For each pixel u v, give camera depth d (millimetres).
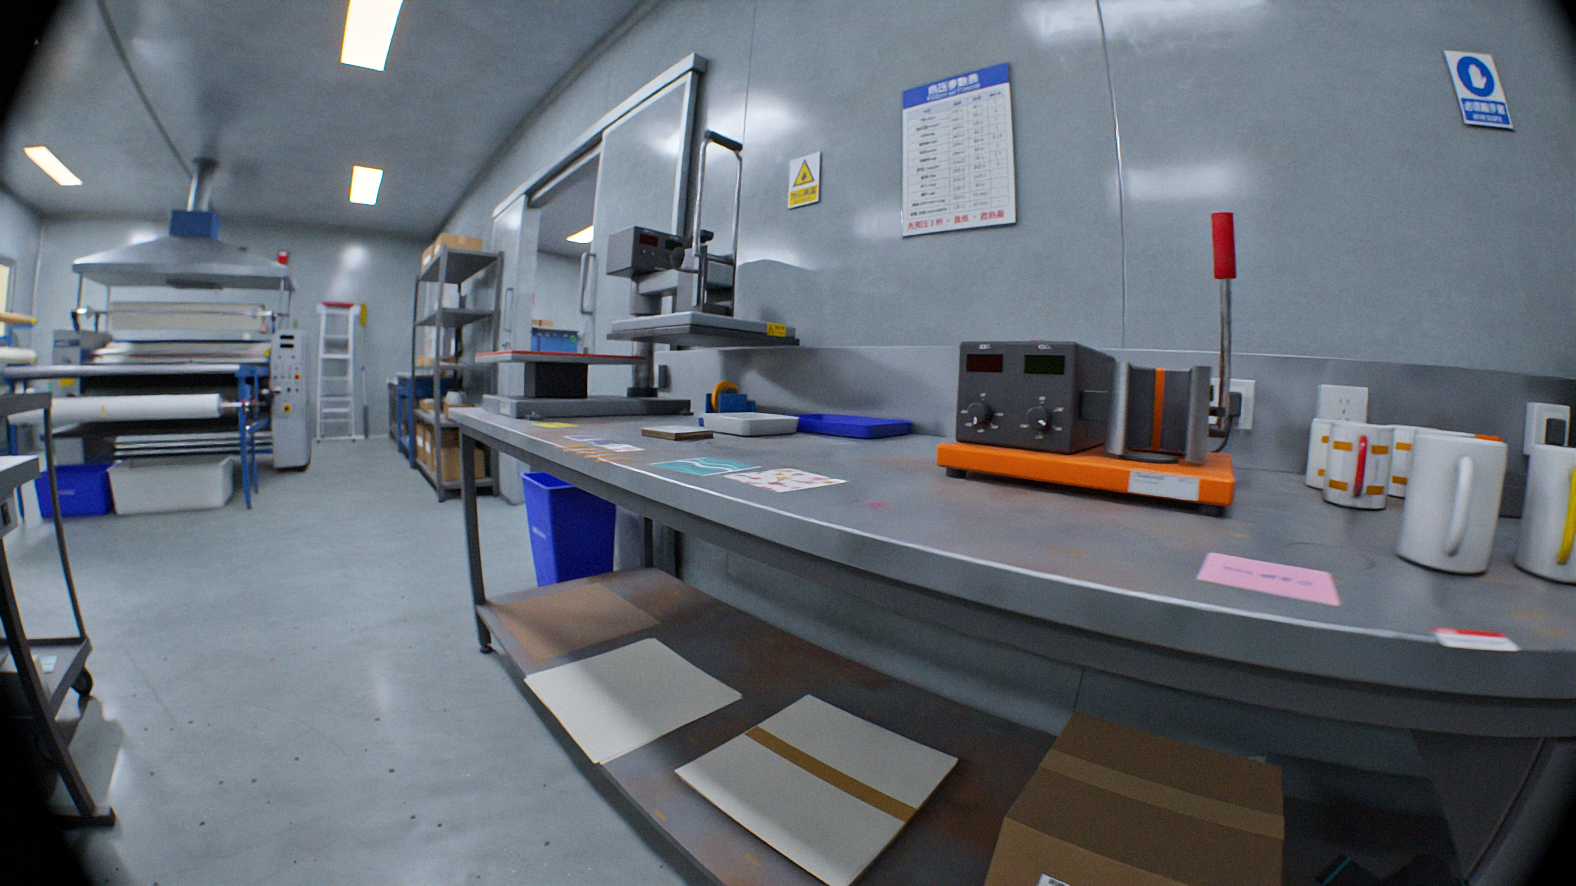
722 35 1753
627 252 1426
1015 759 873
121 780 363
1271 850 362
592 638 1309
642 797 751
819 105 1442
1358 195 604
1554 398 322
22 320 1483
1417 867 307
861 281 1366
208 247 2649
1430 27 414
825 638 1480
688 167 1841
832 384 1329
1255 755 720
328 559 1862
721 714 1031
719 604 1621
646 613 1507
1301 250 694
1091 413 557
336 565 1821
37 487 1031
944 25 1150
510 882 641
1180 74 800
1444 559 204
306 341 3496
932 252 1224
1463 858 106
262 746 718
